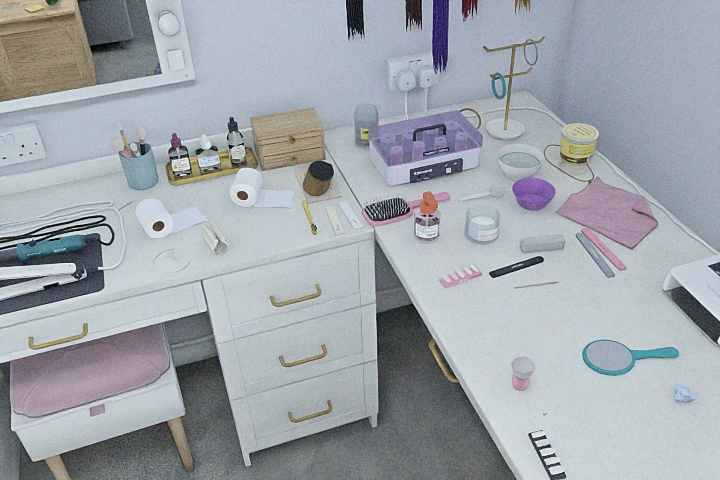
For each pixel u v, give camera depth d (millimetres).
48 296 1434
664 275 1431
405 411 2113
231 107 1812
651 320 1333
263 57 1759
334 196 1682
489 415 1174
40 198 1720
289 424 1902
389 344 2328
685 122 1657
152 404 1728
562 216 1597
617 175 1720
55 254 1542
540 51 2028
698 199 1675
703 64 1561
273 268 1550
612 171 1734
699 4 1531
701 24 1539
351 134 1915
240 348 1664
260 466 1980
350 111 1937
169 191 1726
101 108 1699
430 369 2238
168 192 1723
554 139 1861
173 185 1743
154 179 1737
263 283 1570
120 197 1713
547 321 1339
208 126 1822
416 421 2083
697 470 1080
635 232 1534
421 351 2299
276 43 1749
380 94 1937
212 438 2058
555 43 2029
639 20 1727
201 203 1682
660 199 1808
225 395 2182
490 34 1939
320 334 1731
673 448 1112
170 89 1729
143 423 1756
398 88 1892
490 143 1855
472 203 1647
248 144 1878
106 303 1459
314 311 1672
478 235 1510
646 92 1764
